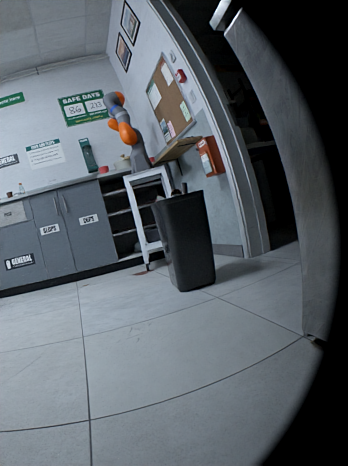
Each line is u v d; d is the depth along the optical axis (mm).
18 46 2964
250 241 1496
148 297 1556
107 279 2566
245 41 396
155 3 1530
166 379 667
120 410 608
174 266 1428
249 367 520
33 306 2263
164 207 1390
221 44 2833
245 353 589
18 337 1519
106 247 2842
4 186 3640
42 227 2964
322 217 345
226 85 3169
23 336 1515
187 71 1582
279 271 1032
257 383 441
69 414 666
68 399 747
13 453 551
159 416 522
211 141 1601
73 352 1104
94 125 3388
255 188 1470
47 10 2350
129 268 2820
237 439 324
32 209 2980
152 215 3270
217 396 486
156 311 1269
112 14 2398
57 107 3472
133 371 787
